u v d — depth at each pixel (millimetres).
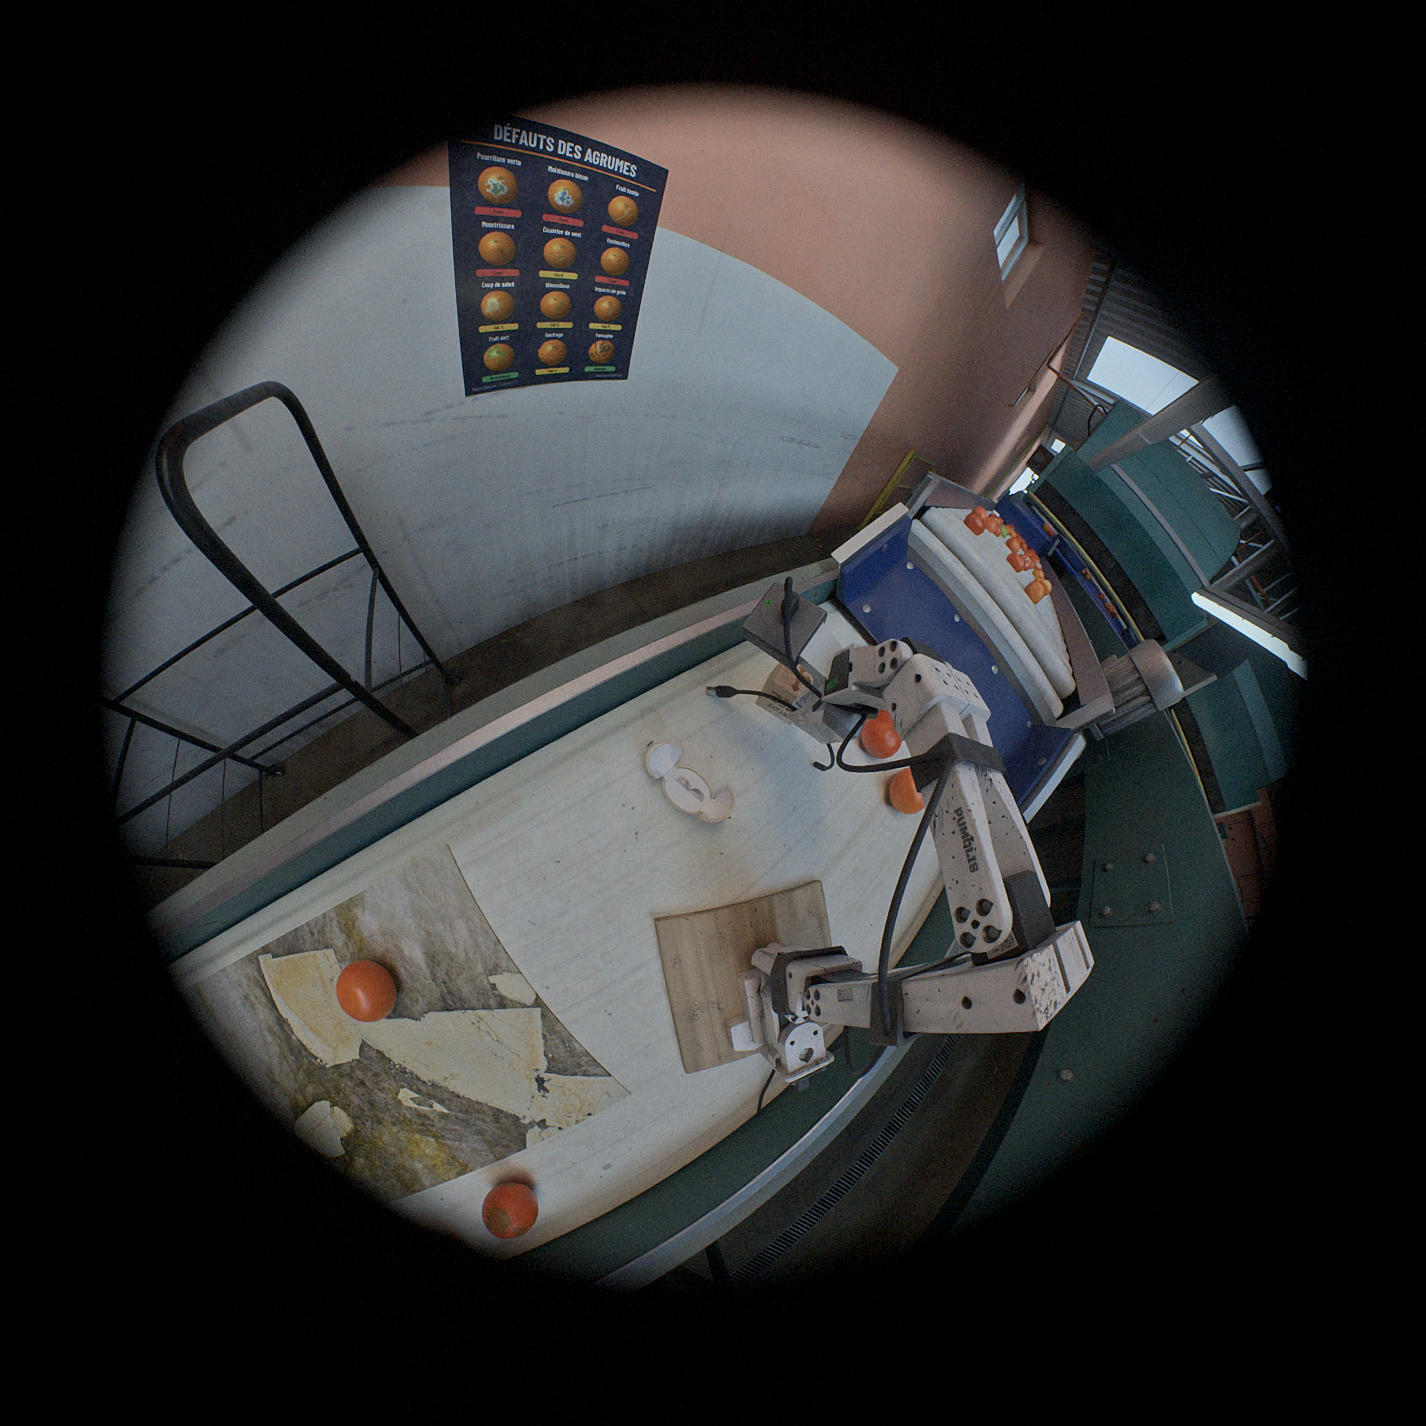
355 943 128
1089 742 410
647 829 279
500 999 159
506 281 287
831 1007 105
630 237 304
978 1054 712
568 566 1345
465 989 152
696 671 375
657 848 273
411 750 194
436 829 218
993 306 711
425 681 1142
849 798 344
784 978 149
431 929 169
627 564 1597
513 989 168
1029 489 1455
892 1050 148
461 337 347
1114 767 302
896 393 1350
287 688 584
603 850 259
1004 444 3544
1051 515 1279
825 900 279
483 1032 135
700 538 1778
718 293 547
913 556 451
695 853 278
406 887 178
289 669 562
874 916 277
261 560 319
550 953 198
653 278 440
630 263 374
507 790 259
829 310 702
